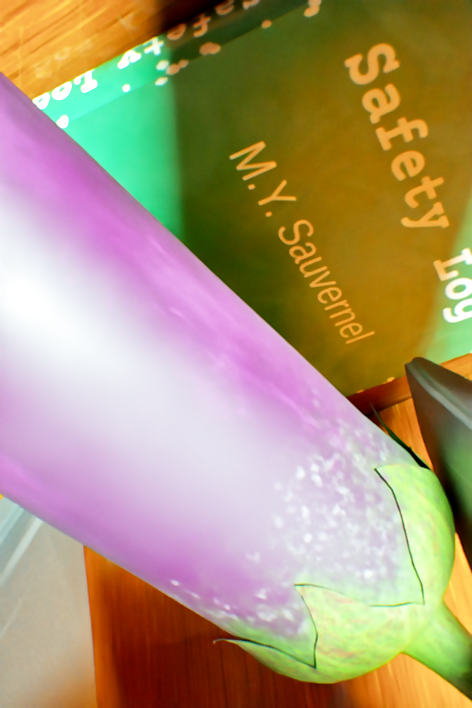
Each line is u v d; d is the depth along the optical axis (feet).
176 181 0.775
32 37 0.711
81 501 0.306
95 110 0.710
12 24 0.701
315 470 0.318
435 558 0.334
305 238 0.847
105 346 0.291
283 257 0.864
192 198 0.792
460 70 0.718
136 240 0.307
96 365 0.290
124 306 0.295
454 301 0.944
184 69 0.689
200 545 0.312
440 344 1.000
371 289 0.914
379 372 1.029
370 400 1.165
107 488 0.302
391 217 0.838
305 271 0.882
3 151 0.288
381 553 0.325
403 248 0.872
